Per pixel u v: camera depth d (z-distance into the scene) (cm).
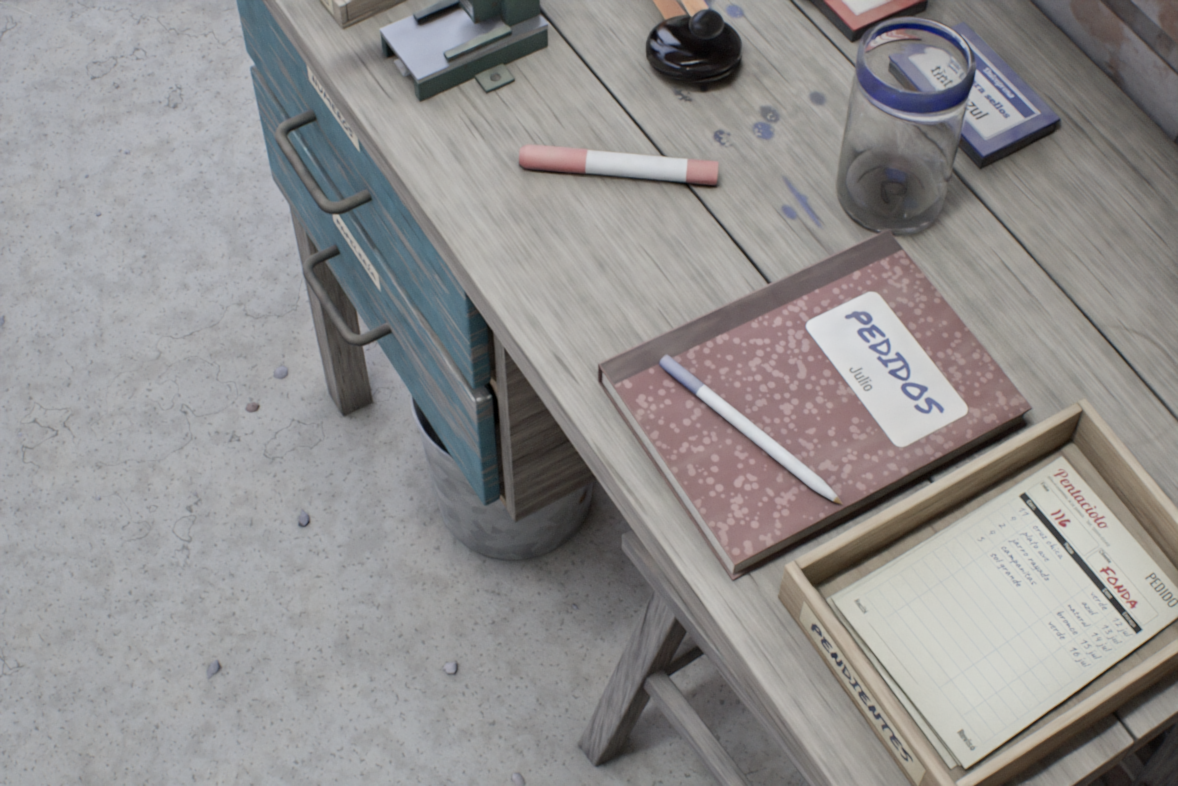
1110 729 96.3
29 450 197.6
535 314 112.1
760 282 113.7
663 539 103.1
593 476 148.7
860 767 95.2
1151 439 107.2
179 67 231.6
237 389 202.5
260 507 193.8
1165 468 106.0
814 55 125.3
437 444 190.9
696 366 107.5
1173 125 121.3
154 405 201.2
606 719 168.5
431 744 178.3
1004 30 127.2
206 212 217.4
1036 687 96.6
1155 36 119.0
